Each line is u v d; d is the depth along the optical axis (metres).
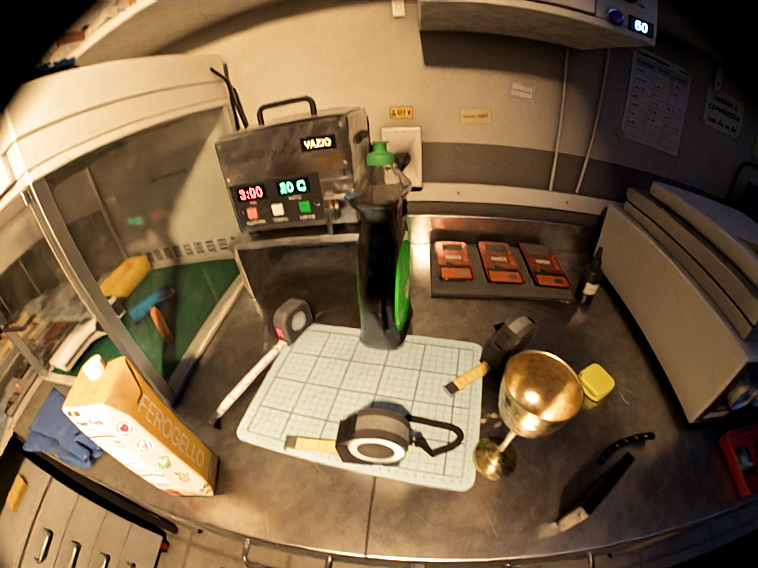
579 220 0.609
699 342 0.290
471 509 0.291
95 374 0.188
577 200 0.566
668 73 0.309
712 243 0.280
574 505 0.263
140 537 0.771
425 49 0.402
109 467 0.324
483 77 0.428
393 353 0.447
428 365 0.427
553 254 0.567
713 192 0.454
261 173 0.404
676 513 0.239
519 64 0.396
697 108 0.334
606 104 0.409
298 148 0.376
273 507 0.302
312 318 0.494
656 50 0.285
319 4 0.338
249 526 0.286
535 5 0.191
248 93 0.467
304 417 0.380
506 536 0.267
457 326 0.483
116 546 0.653
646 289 0.411
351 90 0.470
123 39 0.225
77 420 0.175
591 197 0.556
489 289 0.536
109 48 0.227
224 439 0.363
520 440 0.341
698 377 0.290
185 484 0.267
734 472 0.238
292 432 0.365
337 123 0.349
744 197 0.385
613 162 0.493
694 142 0.392
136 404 0.206
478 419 0.363
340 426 0.309
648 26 0.160
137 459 0.221
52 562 0.395
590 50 0.338
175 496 0.305
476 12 0.241
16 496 0.385
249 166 0.395
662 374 0.381
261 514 0.296
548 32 0.277
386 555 0.265
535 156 0.526
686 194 0.355
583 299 0.502
